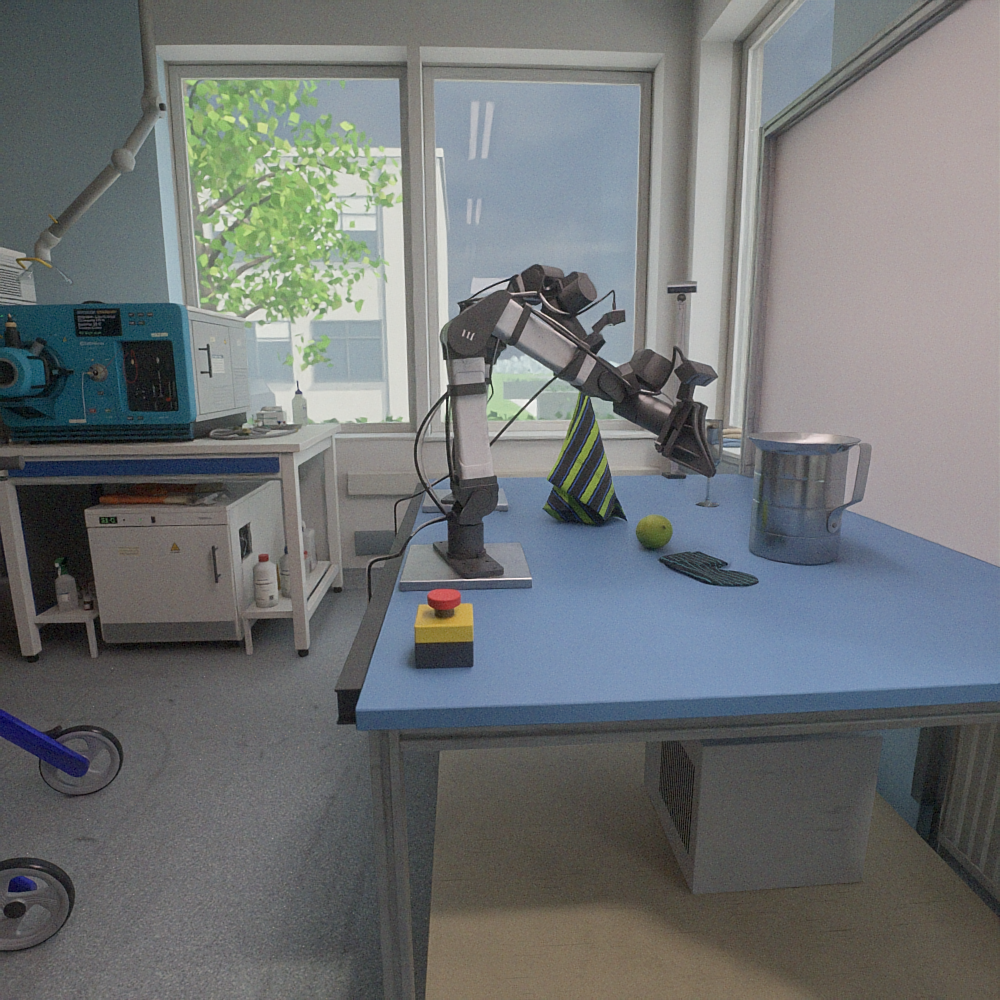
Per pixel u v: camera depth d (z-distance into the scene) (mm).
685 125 3001
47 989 1137
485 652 773
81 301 2982
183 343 2304
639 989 919
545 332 1025
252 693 2243
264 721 2063
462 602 940
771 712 672
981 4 1072
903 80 1282
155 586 2472
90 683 2307
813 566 1095
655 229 3150
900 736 1545
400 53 2925
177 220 3097
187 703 2173
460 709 650
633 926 1029
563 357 1039
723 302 3048
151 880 1403
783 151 1787
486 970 953
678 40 2925
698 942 996
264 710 2130
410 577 1001
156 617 2497
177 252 3097
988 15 1059
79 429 2356
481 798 1350
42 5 2727
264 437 2518
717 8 2624
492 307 977
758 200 1876
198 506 2441
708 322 3062
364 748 1915
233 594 2499
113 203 2908
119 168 2300
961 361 1156
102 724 2037
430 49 2891
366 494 3197
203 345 2489
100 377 2289
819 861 1092
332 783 1751
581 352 1032
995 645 773
